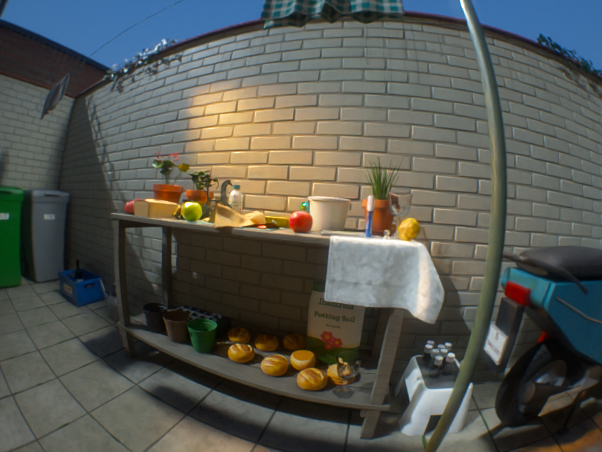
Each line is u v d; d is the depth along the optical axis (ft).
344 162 3.645
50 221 4.729
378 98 3.515
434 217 3.334
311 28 3.762
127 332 3.110
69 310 3.774
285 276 3.860
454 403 1.456
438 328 3.295
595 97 2.257
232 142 4.081
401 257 2.134
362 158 3.590
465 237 3.216
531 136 2.880
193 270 4.268
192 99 4.337
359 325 2.979
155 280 4.529
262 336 3.424
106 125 5.121
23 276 4.133
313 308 3.152
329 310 3.081
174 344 3.008
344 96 3.640
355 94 3.606
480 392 2.756
